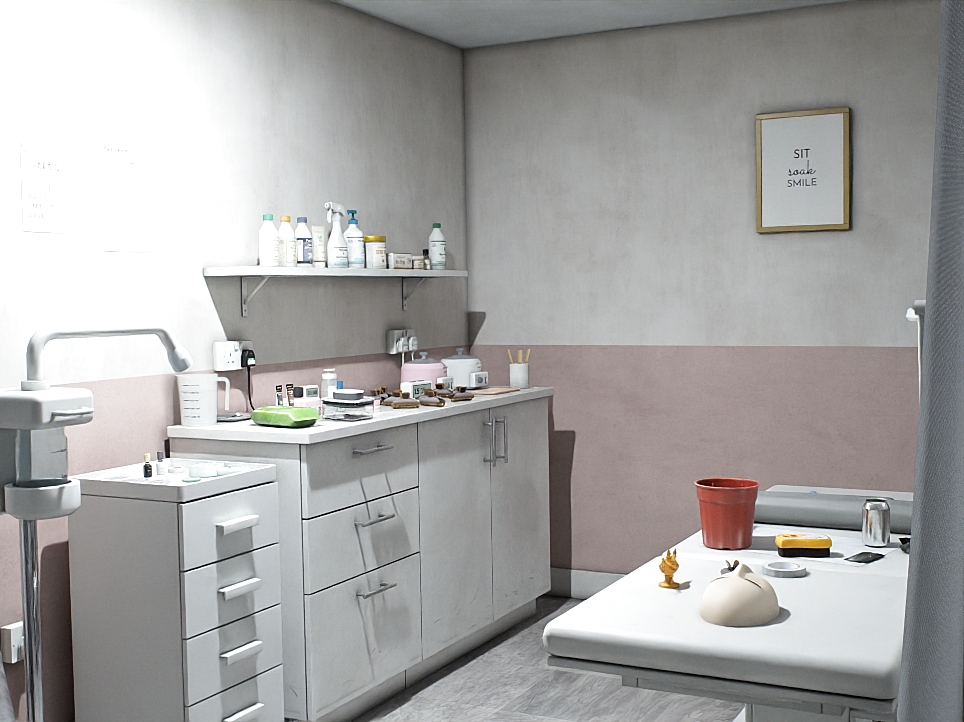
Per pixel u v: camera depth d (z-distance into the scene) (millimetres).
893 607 2438
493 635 4433
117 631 3012
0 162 2970
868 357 4405
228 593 3009
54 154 3120
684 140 4675
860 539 3095
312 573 3304
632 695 3783
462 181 5094
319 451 3327
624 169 4794
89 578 3046
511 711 3657
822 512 3235
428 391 3958
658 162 4728
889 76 4315
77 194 3193
